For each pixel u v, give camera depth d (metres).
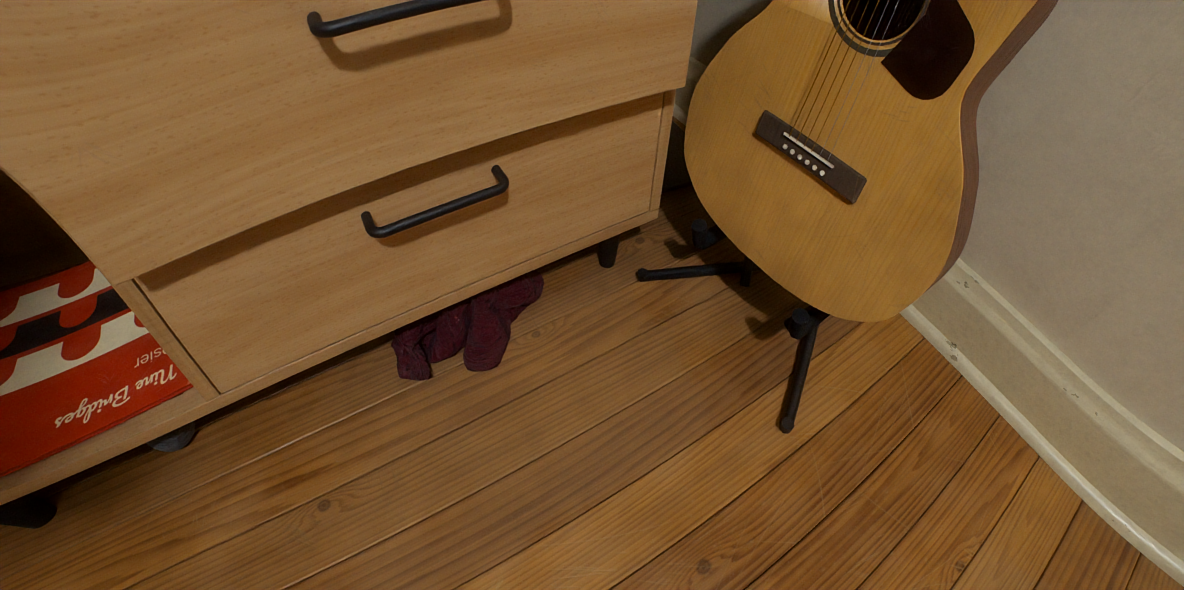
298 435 0.587
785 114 0.567
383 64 0.356
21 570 0.444
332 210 0.441
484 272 0.604
